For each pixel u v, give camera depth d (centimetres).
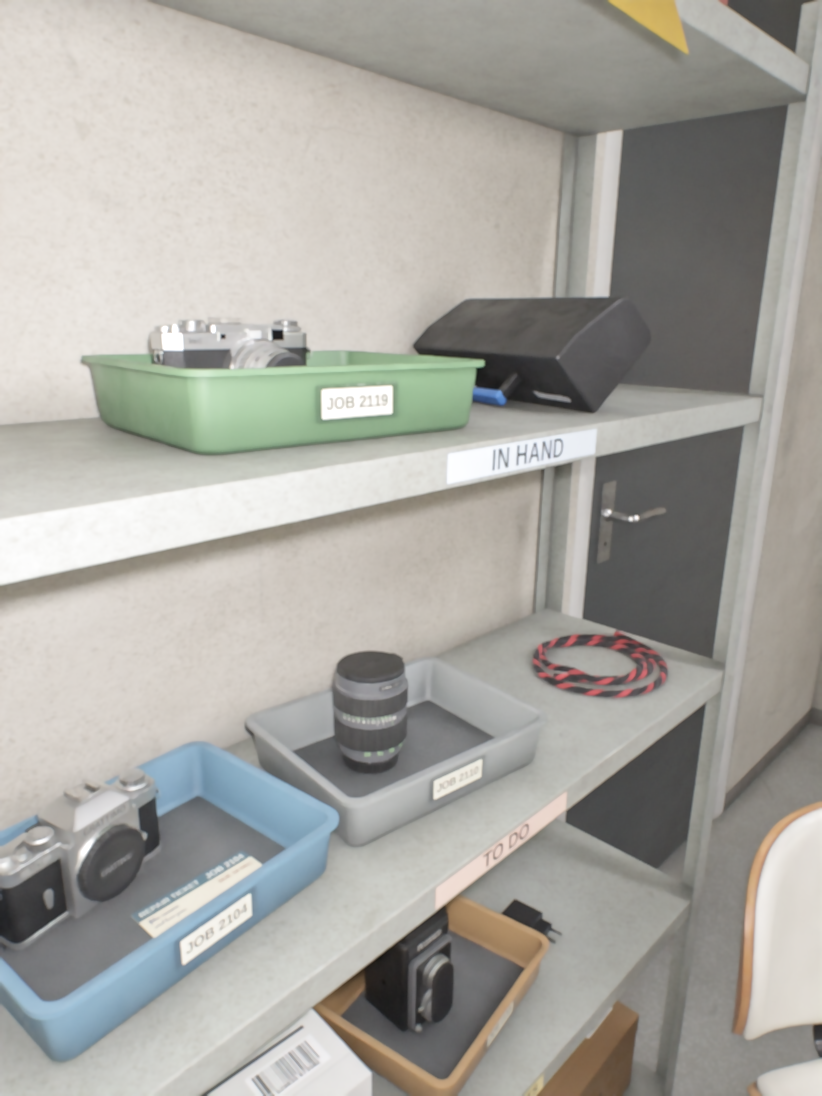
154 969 53.4
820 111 171.2
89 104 63.1
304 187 79.4
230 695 86.4
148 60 65.7
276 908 62.8
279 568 87.6
